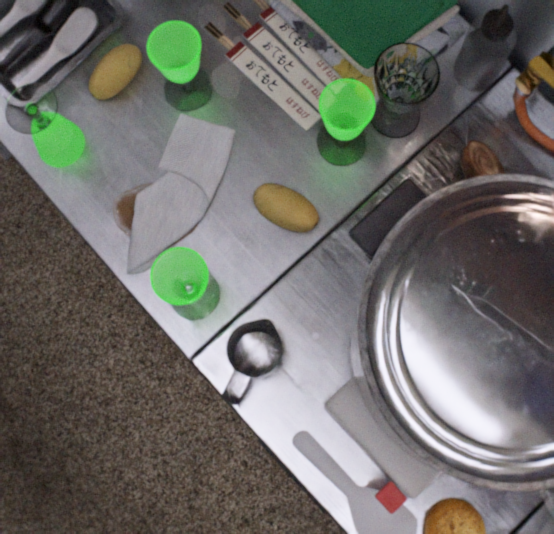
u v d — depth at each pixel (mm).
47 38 1143
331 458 1013
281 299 1063
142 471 1795
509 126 1107
